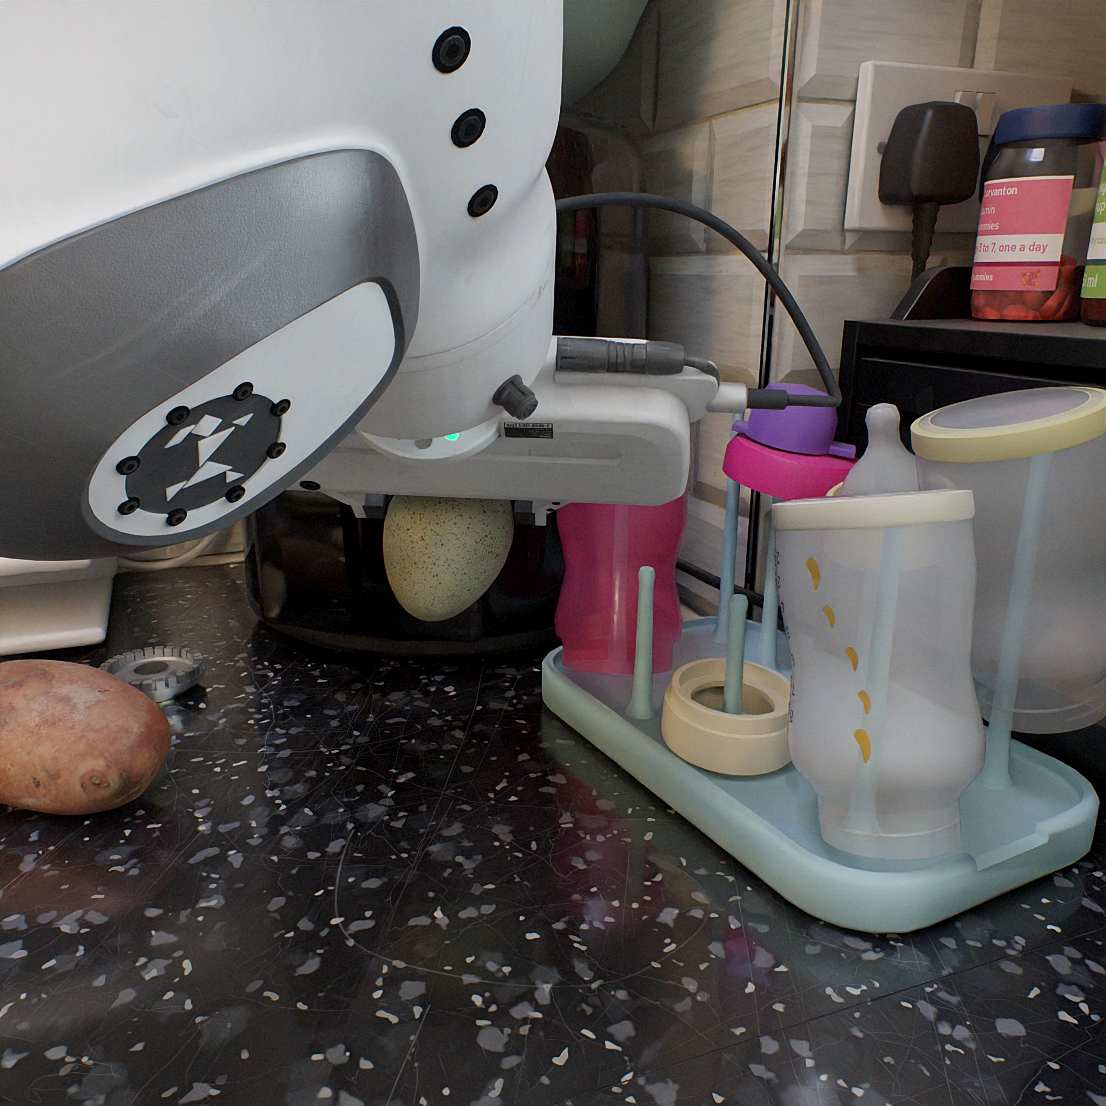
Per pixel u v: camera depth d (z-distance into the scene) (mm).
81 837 399
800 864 347
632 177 550
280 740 480
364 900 359
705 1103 274
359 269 179
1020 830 376
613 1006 309
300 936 340
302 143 170
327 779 443
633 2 546
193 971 324
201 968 325
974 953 335
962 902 349
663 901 360
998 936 344
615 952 333
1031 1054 293
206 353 164
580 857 386
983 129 555
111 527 185
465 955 331
